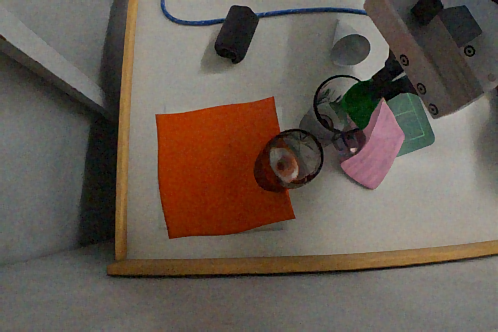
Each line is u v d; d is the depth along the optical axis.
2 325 0.210
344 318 0.245
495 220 0.464
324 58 0.507
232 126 0.484
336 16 0.521
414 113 0.490
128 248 0.458
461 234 0.461
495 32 0.156
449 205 0.469
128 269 0.404
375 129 0.476
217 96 0.496
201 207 0.465
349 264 0.405
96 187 0.738
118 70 0.710
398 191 0.472
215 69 0.504
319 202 0.470
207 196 0.467
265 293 0.329
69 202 0.628
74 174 0.626
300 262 0.408
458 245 0.447
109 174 0.795
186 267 0.405
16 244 0.477
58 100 0.517
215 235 0.460
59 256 0.564
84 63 0.567
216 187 0.470
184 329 0.234
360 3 0.525
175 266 0.406
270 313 0.267
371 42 0.513
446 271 0.365
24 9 0.378
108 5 0.590
